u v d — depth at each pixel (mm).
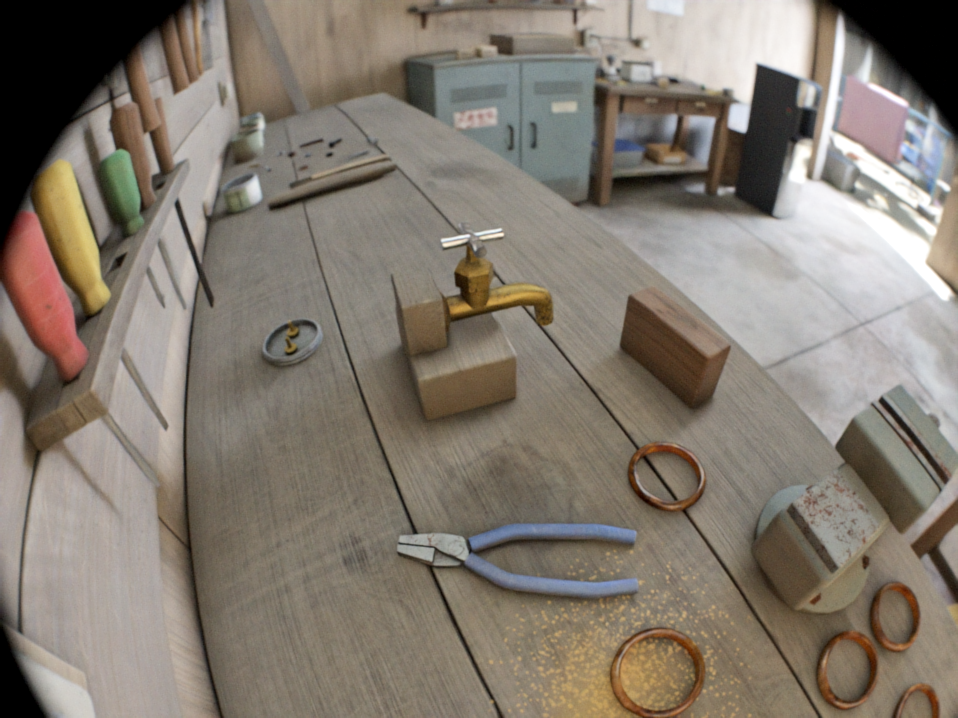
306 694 302
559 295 587
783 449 438
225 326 572
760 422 460
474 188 804
